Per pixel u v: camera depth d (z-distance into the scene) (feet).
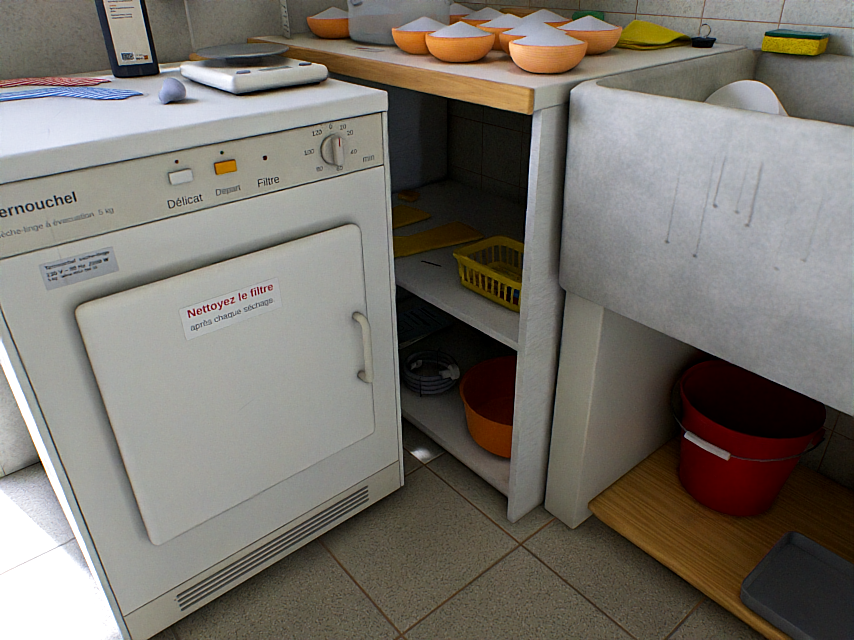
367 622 3.759
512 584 3.968
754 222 2.521
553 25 4.099
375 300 3.764
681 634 3.663
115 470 3.087
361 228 3.498
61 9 4.013
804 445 3.843
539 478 4.385
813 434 3.757
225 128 2.789
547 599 3.873
